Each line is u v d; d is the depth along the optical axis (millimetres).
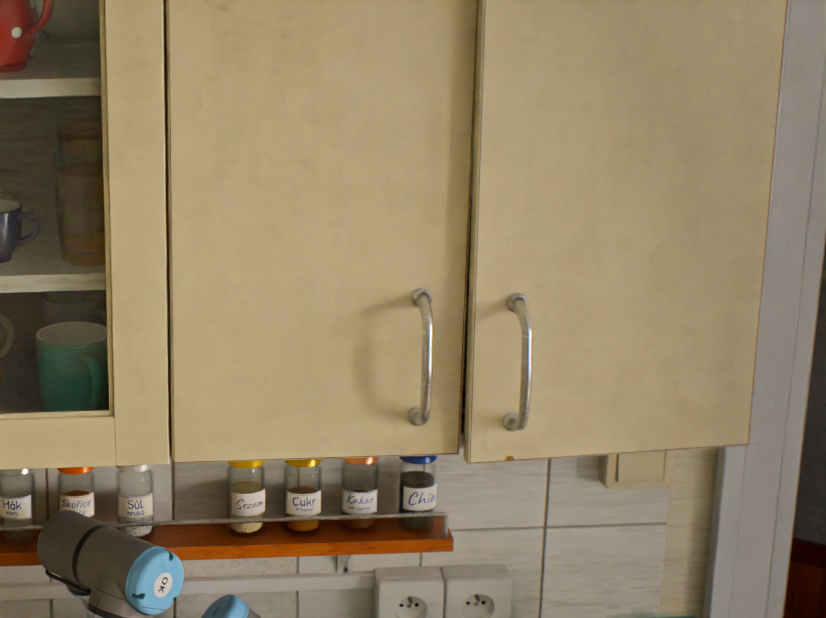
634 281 1974
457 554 2457
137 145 1917
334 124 1915
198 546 2357
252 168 1929
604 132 1916
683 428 2038
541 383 2005
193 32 1879
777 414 2389
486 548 2455
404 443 2039
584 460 2416
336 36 1885
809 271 2330
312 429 2030
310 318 1987
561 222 1945
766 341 2355
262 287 1973
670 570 2483
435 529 2387
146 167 1925
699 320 1996
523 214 1938
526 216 1939
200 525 2412
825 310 3644
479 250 1947
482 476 2420
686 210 1952
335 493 2422
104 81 1897
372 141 1923
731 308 1994
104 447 2031
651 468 2387
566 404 2016
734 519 2431
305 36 1884
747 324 2002
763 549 2455
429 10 1878
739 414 2038
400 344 2000
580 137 1915
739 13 1885
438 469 2414
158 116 1907
